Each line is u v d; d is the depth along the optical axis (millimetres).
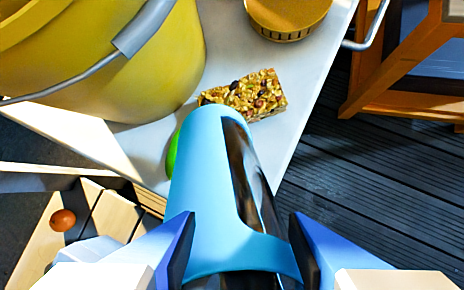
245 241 88
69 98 217
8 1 299
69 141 390
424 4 622
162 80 270
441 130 802
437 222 763
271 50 365
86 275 50
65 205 668
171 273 66
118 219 640
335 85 874
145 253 64
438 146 796
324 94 874
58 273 51
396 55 458
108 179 809
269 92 316
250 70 365
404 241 768
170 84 291
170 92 307
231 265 79
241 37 375
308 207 824
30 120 406
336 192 819
